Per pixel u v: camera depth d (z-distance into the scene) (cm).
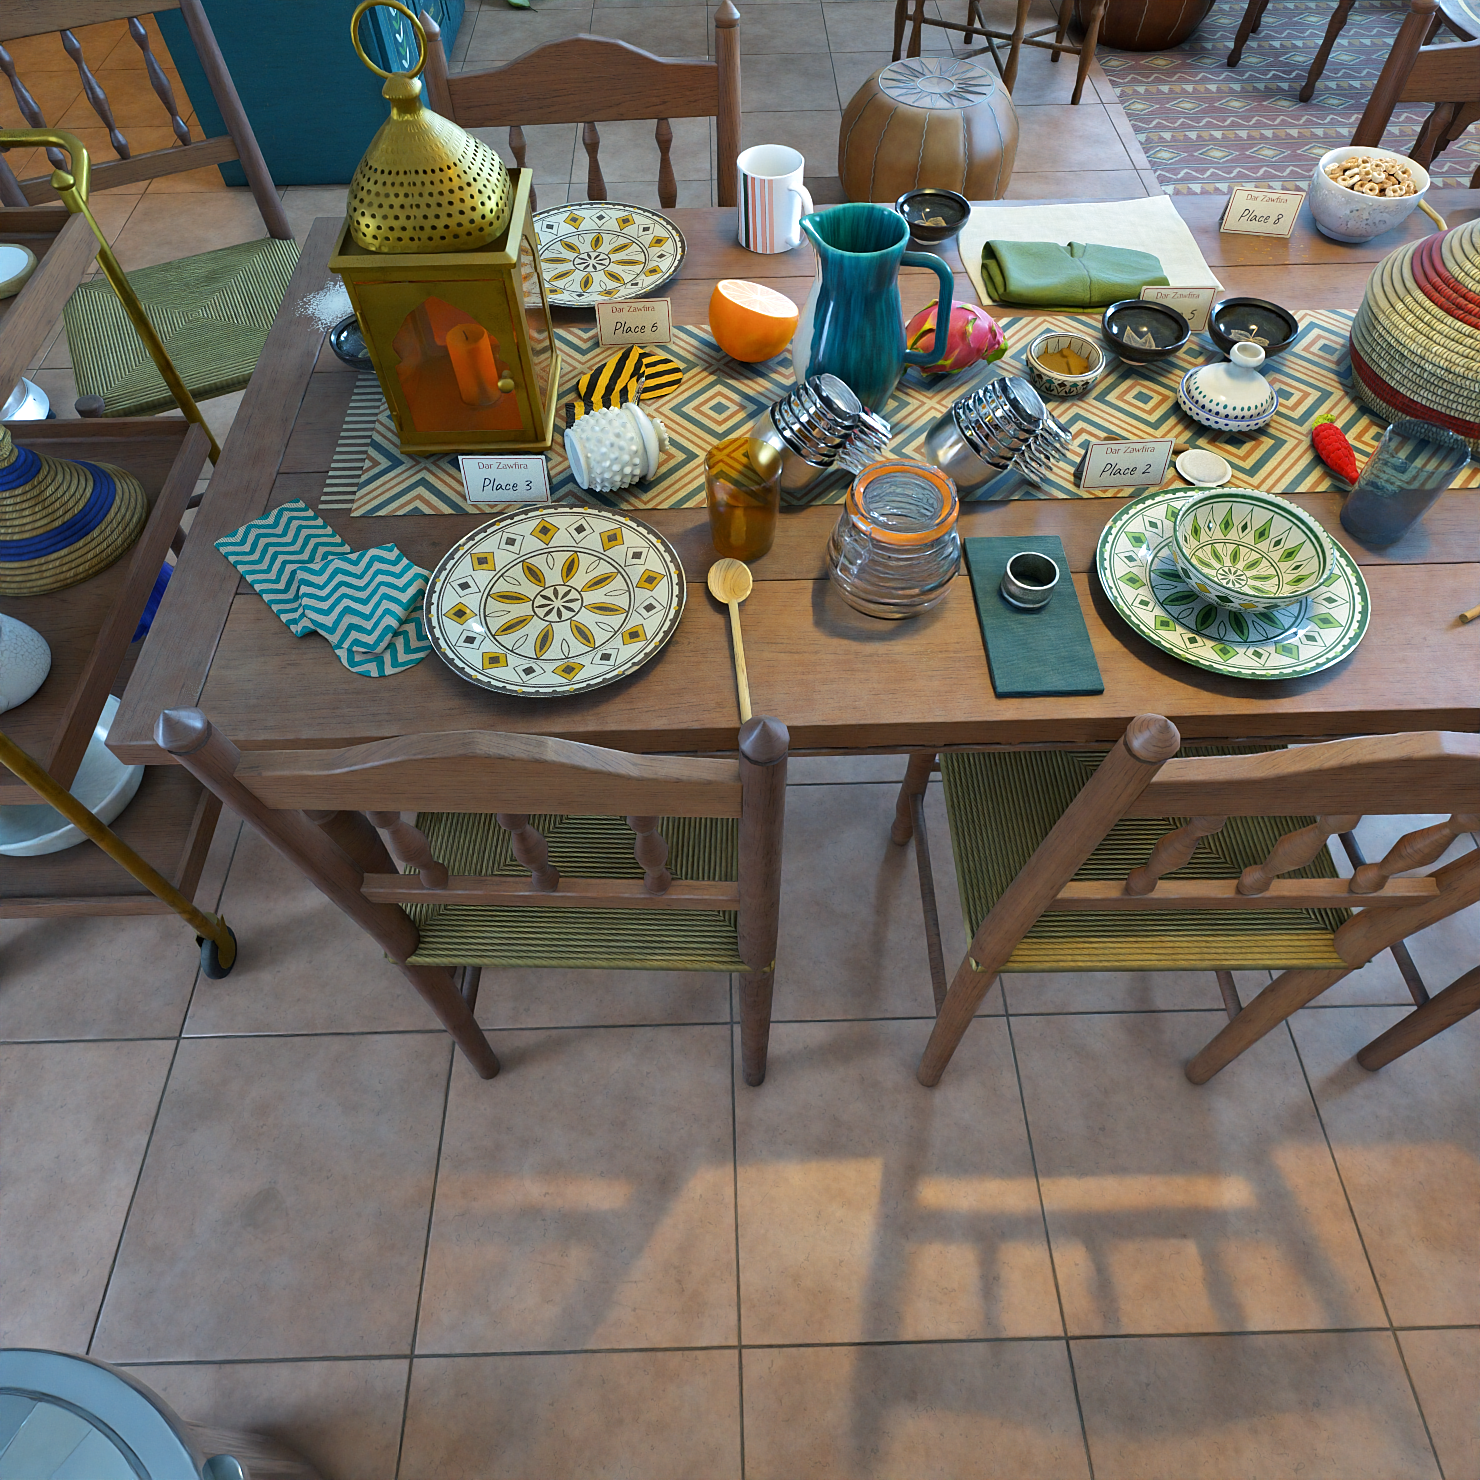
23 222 117.3
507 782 67.8
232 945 149.1
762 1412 118.0
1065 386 105.9
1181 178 277.4
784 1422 117.5
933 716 84.6
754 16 343.7
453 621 88.9
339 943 152.3
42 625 123.4
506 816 73.5
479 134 298.1
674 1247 128.2
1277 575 90.0
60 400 228.4
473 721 84.9
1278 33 329.7
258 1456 100.2
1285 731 86.8
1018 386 94.4
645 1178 132.9
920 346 105.4
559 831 112.6
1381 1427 116.5
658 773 67.1
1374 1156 133.3
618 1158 134.3
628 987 147.8
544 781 67.5
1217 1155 133.6
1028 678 85.9
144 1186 133.0
